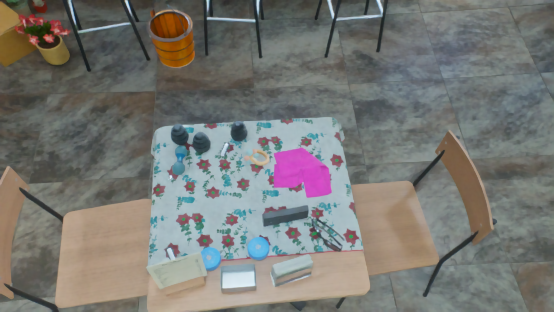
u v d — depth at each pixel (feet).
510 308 7.284
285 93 9.353
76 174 8.225
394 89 9.497
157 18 9.305
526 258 7.710
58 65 9.491
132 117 8.904
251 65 9.713
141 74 9.467
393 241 6.186
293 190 5.417
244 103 9.183
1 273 4.918
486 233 5.156
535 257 7.726
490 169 8.568
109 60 9.621
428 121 9.097
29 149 8.457
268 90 9.379
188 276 4.680
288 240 5.090
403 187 6.620
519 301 7.346
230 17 10.424
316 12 10.324
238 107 9.126
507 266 7.625
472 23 10.539
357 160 8.574
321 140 5.803
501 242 7.844
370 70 9.748
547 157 8.743
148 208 6.316
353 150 8.687
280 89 9.403
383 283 7.390
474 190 5.467
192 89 9.319
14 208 5.393
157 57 9.733
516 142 8.897
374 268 5.983
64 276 5.818
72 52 9.686
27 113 8.858
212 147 5.693
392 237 6.215
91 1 10.475
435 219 8.004
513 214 8.111
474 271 7.557
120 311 7.050
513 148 8.824
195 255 4.271
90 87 9.239
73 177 8.193
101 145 8.553
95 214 6.250
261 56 9.791
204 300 4.733
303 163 5.563
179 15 9.341
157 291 4.768
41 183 8.115
